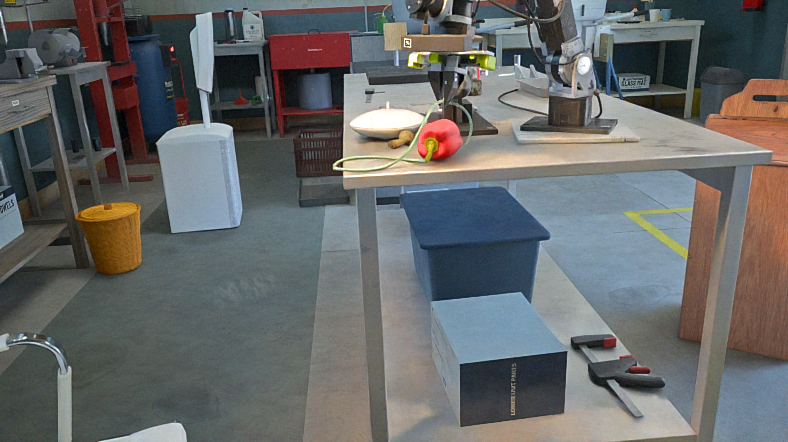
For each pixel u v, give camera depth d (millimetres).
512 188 2832
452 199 2076
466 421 1373
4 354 2258
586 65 1257
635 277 2652
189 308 2548
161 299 2640
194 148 3291
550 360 1356
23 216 3725
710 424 1314
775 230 1917
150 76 5066
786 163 1835
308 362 2122
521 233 1748
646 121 1409
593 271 2727
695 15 6305
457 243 1706
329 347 2210
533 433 1346
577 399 1453
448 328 1469
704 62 6211
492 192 2132
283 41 5573
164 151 3271
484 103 1752
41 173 3999
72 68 3618
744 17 5544
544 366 1358
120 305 2601
